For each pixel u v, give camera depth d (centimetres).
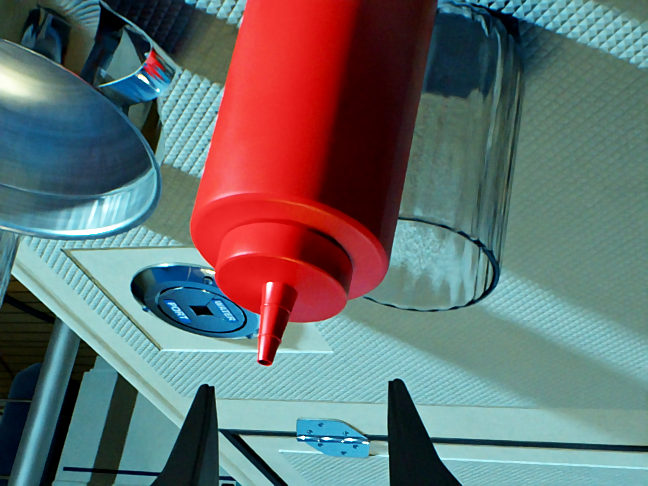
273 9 30.1
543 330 64.2
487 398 74.5
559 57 43.4
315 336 70.7
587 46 42.6
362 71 29.3
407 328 67.1
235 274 29.5
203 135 52.4
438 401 76.4
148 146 39.8
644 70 43.2
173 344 75.8
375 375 74.3
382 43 29.8
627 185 50.2
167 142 53.5
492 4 41.4
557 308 61.6
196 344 75.1
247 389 80.5
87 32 37.9
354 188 28.4
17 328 316.4
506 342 66.5
